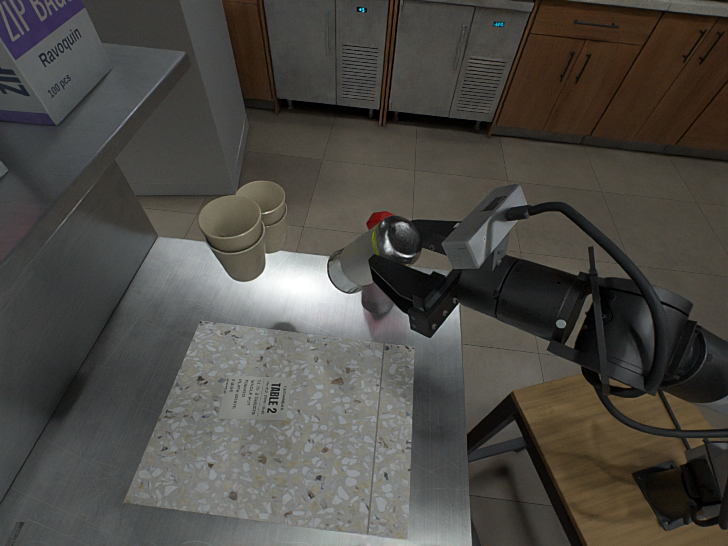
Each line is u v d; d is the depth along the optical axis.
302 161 2.437
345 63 2.402
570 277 0.295
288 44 2.344
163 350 0.683
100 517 0.532
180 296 0.752
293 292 0.772
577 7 2.038
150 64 0.487
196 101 1.760
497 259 0.317
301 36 2.299
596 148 2.707
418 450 0.607
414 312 0.318
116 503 0.543
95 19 1.471
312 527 0.536
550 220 2.239
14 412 0.540
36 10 0.364
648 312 0.256
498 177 2.451
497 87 2.422
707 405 0.298
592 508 0.649
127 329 0.704
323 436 0.609
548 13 2.073
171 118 1.817
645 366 0.253
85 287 0.646
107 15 1.464
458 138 2.686
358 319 0.743
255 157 2.435
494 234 0.292
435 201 2.282
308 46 2.341
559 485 0.667
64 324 0.610
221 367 0.667
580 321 1.831
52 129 0.396
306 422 0.620
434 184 2.375
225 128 2.035
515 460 1.443
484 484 1.389
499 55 2.273
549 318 0.289
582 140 2.711
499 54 2.268
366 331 0.729
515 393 0.762
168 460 0.576
